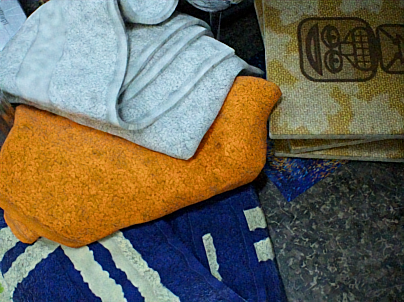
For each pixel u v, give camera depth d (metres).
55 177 0.396
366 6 0.481
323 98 0.446
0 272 0.445
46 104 0.410
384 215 0.460
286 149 0.470
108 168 0.405
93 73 0.421
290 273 0.443
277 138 0.441
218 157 0.420
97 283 0.408
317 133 0.435
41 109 0.432
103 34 0.434
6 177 0.399
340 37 0.468
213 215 0.441
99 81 0.409
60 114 0.428
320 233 0.455
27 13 0.546
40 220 0.399
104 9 0.423
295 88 0.450
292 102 0.445
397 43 0.466
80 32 0.442
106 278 0.409
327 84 0.451
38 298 0.406
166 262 0.413
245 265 0.425
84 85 0.404
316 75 0.454
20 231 0.416
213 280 0.403
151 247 0.417
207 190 0.420
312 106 0.443
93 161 0.406
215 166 0.418
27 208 0.399
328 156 0.470
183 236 0.430
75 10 0.436
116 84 0.408
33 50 0.440
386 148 0.469
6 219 0.428
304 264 0.446
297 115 0.440
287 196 0.467
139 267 0.412
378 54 0.462
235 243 0.432
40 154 0.398
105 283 0.408
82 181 0.398
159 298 0.402
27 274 0.414
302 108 0.443
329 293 0.436
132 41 0.443
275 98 0.430
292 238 0.454
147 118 0.411
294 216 0.461
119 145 0.418
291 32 0.471
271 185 0.472
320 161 0.479
